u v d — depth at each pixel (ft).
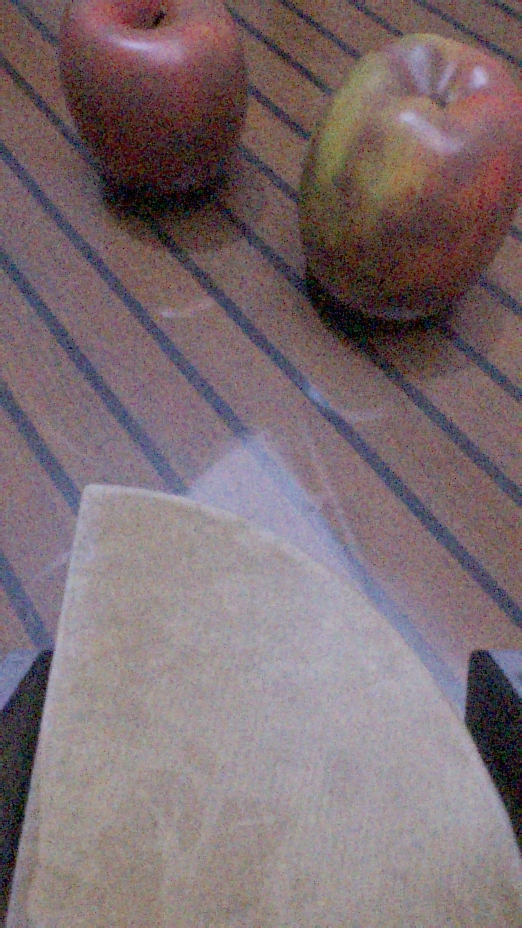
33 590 0.610
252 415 0.703
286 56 1.021
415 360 0.738
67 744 0.289
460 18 1.068
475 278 0.674
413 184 0.570
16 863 0.275
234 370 0.732
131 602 0.318
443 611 0.599
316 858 0.256
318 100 0.968
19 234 0.835
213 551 0.327
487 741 0.303
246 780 0.273
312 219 0.670
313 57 1.019
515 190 0.606
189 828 0.266
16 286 0.793
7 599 0.606
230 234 0.835
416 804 0.263
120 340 0.753
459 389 0.718
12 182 0.882
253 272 0.803
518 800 0.268
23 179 0.885
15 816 0.274
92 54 0.676
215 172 0.803
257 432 0.692
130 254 0.818
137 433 0.692
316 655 0.296
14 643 0.586
